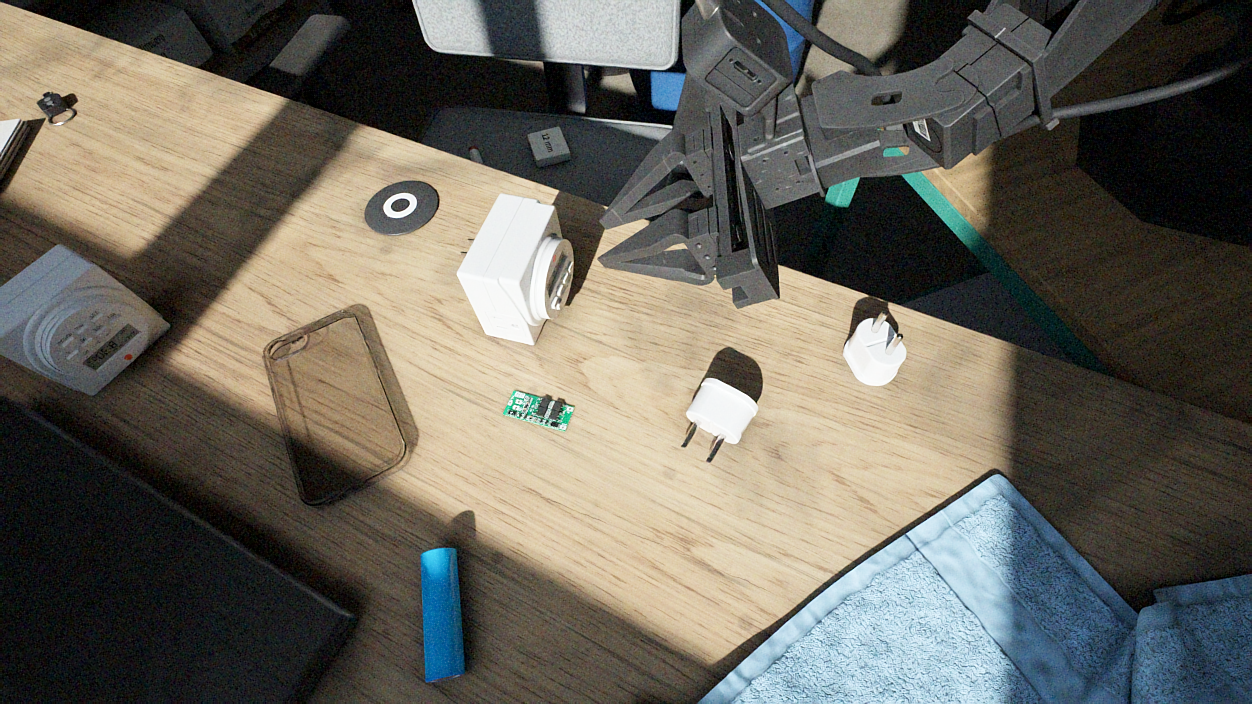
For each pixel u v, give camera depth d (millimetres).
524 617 344
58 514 366
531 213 406
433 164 550
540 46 917
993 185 574
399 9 2025
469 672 331
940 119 280
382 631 344
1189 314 489
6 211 546
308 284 483
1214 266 512
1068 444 382
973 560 345
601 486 383
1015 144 602
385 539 372
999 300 1020
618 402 413
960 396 403
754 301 324
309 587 350
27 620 334
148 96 628
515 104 1761
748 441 394
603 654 332
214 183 552
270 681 312
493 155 958
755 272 300
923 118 281
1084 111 293
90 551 353
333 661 337
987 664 317
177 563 347
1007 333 986
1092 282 510
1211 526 351
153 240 518
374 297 472
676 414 406
